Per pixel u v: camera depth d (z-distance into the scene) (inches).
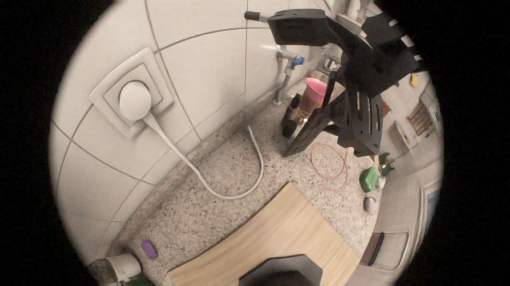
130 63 2.04
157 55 2.92
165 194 8.57
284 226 8.09
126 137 3.87
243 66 7.57
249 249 7.19
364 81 2.15
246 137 12.49
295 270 5.78
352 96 2.39
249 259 6.75
